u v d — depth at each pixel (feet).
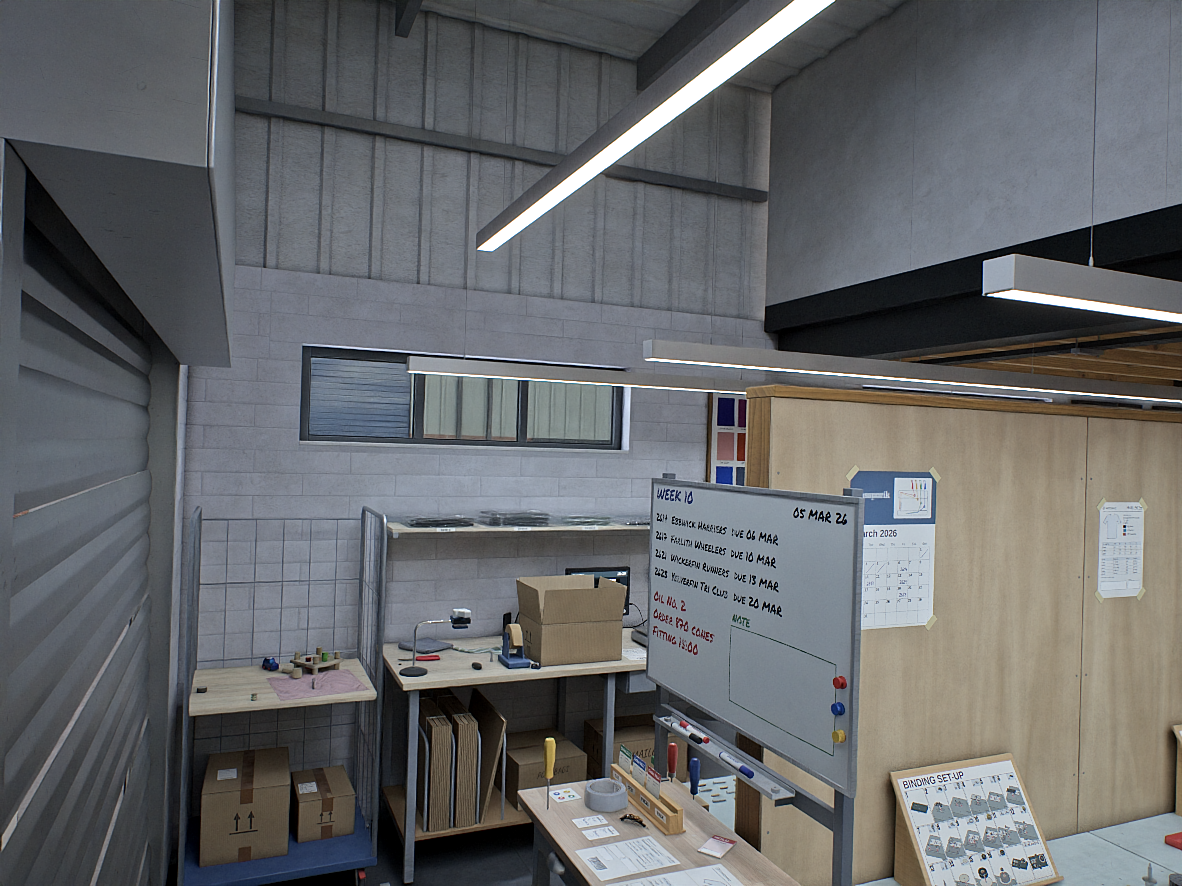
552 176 8.087
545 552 14.900
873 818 7.179
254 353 12.953
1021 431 7.873
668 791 7.724
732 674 6.783
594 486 15.277
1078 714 8.211
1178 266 9.703
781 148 16.405
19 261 1.766
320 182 13.501
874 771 7.181
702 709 7.177
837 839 5.622
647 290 15.911
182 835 10.461
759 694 6.429
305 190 13.424
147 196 1.999
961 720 7.585
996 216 11.661
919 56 13.097
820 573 5.806
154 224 2.264
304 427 13.592
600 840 6.719
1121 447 8.446
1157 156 9.625
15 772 2.661
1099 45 10.325
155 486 6.664
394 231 13.994
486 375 12.027
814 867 6.930
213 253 2.600
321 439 13.700
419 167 14.157
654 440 15.776
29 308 2.782
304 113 13.241
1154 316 5.574
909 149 13.233
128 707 5.460
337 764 13.484
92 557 3.978
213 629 12.739
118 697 4.917
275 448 13.085
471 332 14.337
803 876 6.885
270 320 13.049
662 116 6.238
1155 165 9.643
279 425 13.105
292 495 13.193
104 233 2.383
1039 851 7.311
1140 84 9.835
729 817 8.320
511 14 14.197
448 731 12.053
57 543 3.171
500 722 12.507
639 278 15.775
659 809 7.008
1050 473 8.034
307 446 13.279
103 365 4.293
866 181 14.128
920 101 13.048
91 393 4.064
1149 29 9.756
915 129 13.128
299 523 13.231
